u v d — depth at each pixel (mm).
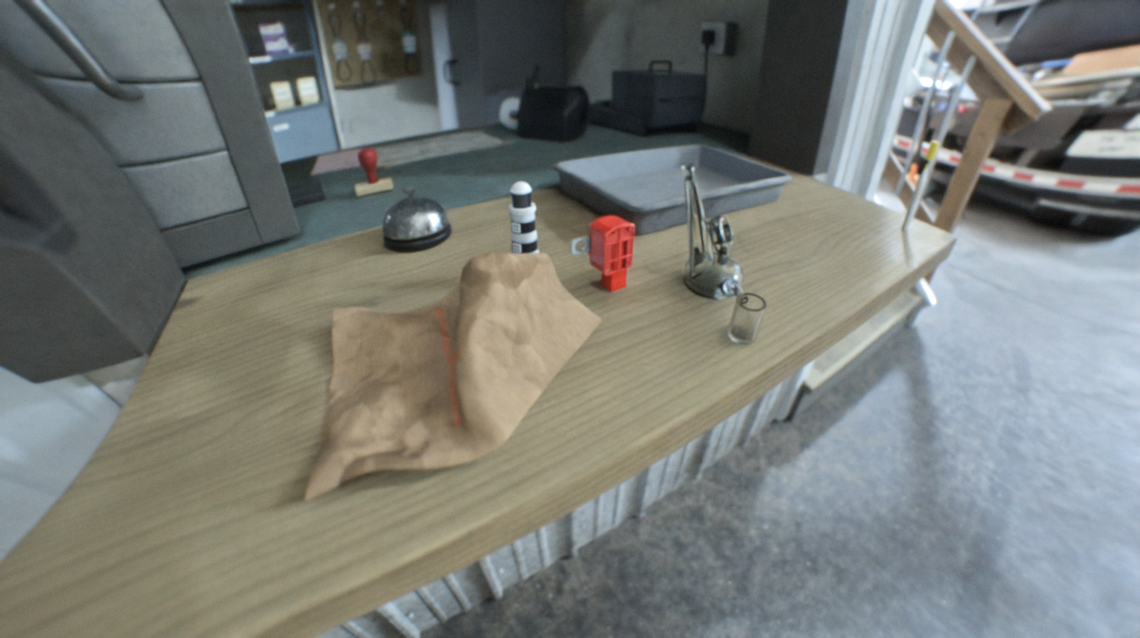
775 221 561
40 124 290
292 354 322
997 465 1219
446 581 813
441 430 259
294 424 262
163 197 390
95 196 310
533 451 253
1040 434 1323
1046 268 2533
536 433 264
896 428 1385
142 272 342
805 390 1348
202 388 284
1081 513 1085
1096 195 2810
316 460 230
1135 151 2590
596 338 345
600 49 1513
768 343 339
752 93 1035
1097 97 2816
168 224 405
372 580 186
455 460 231
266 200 455
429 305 384
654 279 424
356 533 202
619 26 1378
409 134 2452
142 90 343
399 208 465
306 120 2540
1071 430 1340
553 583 999
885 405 1483
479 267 284
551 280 350
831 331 366
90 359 291
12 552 188
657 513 1167
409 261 456
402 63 2200
